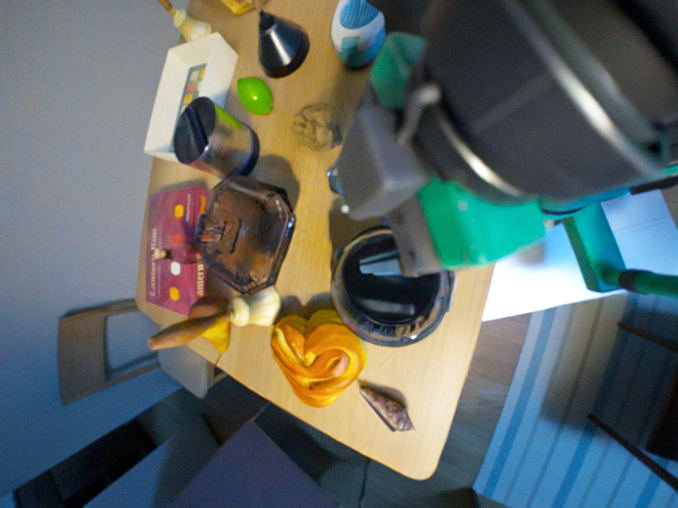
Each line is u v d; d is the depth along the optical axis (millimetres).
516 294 317
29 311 545
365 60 243
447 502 784
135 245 818
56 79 508
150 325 930
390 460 231
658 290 156
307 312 280
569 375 646
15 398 527
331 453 1006
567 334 655
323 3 283
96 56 574
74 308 653
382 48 53
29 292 541
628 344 582
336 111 270
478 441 754
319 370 216
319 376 217
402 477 863
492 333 756
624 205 261
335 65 272
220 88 342
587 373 625
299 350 232
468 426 771
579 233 224
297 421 1090
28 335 547
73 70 535
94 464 1390
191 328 188
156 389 996
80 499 1222
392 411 212
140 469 964
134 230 805
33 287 548
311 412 275
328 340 216
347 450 972
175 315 404
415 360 225
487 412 748
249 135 299
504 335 739
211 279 358
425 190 53
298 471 737
